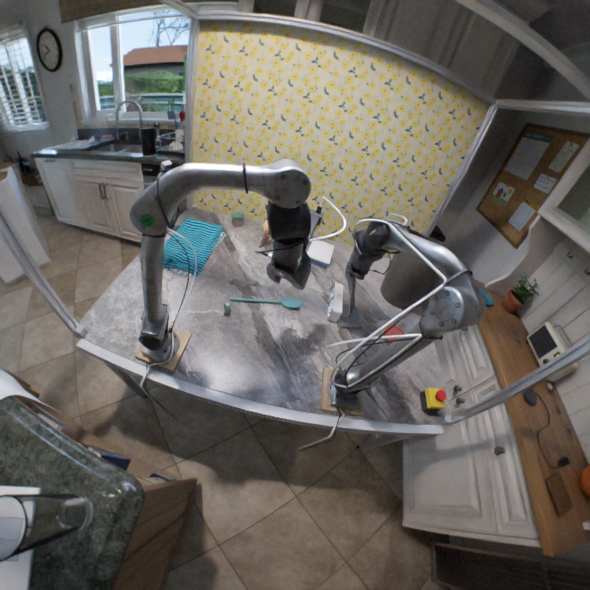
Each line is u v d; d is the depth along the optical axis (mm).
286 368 668
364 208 1079
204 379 587
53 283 1365
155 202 279
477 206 1444
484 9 195
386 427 586
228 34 578
